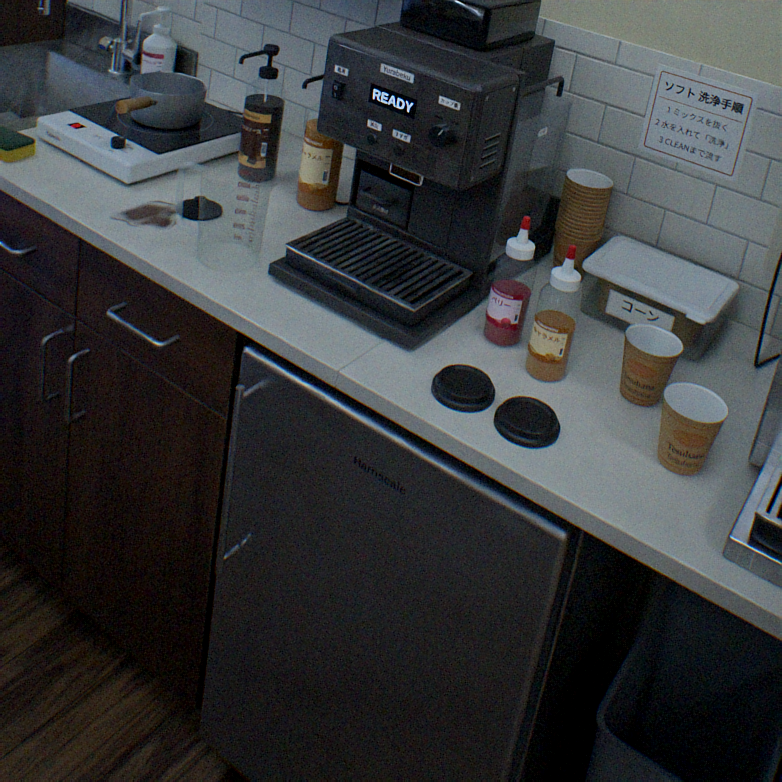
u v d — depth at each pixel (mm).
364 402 1206
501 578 1131
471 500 1139
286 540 1332
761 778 1201
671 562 997
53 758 1482
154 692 1630
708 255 1554
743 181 1506
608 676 1662
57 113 1778
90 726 1546
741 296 1533
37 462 1685
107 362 1522
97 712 1573
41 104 2314
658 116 1567
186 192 1656
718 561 1001
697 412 1175
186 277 1380
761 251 1505
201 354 1390
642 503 1072
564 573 1101
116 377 1515
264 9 2016
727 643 1419
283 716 1394
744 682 1410
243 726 1451
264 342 1291
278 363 1303
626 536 1023
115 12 2285
